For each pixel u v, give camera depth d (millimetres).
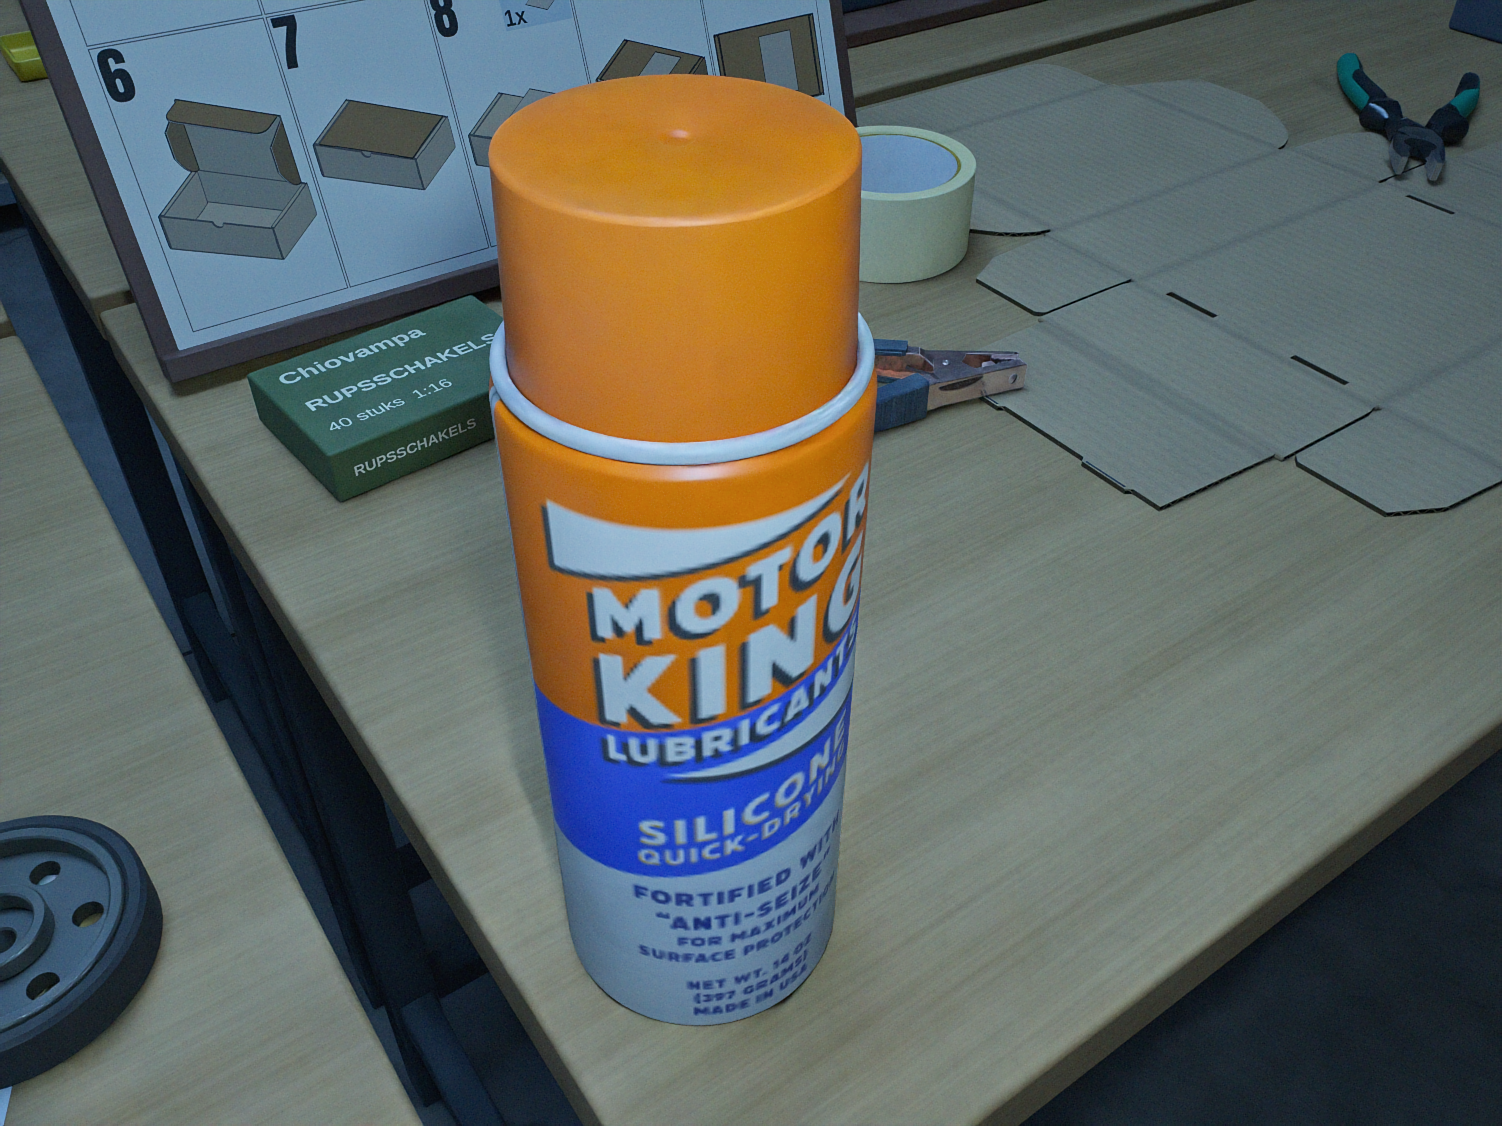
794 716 291
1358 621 498
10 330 680
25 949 360
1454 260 728
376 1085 352
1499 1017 1240
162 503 1365
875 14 1036
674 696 275
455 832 418
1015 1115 364
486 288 682
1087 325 669
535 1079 1186
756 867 320
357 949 1172
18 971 361
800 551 259
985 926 392
